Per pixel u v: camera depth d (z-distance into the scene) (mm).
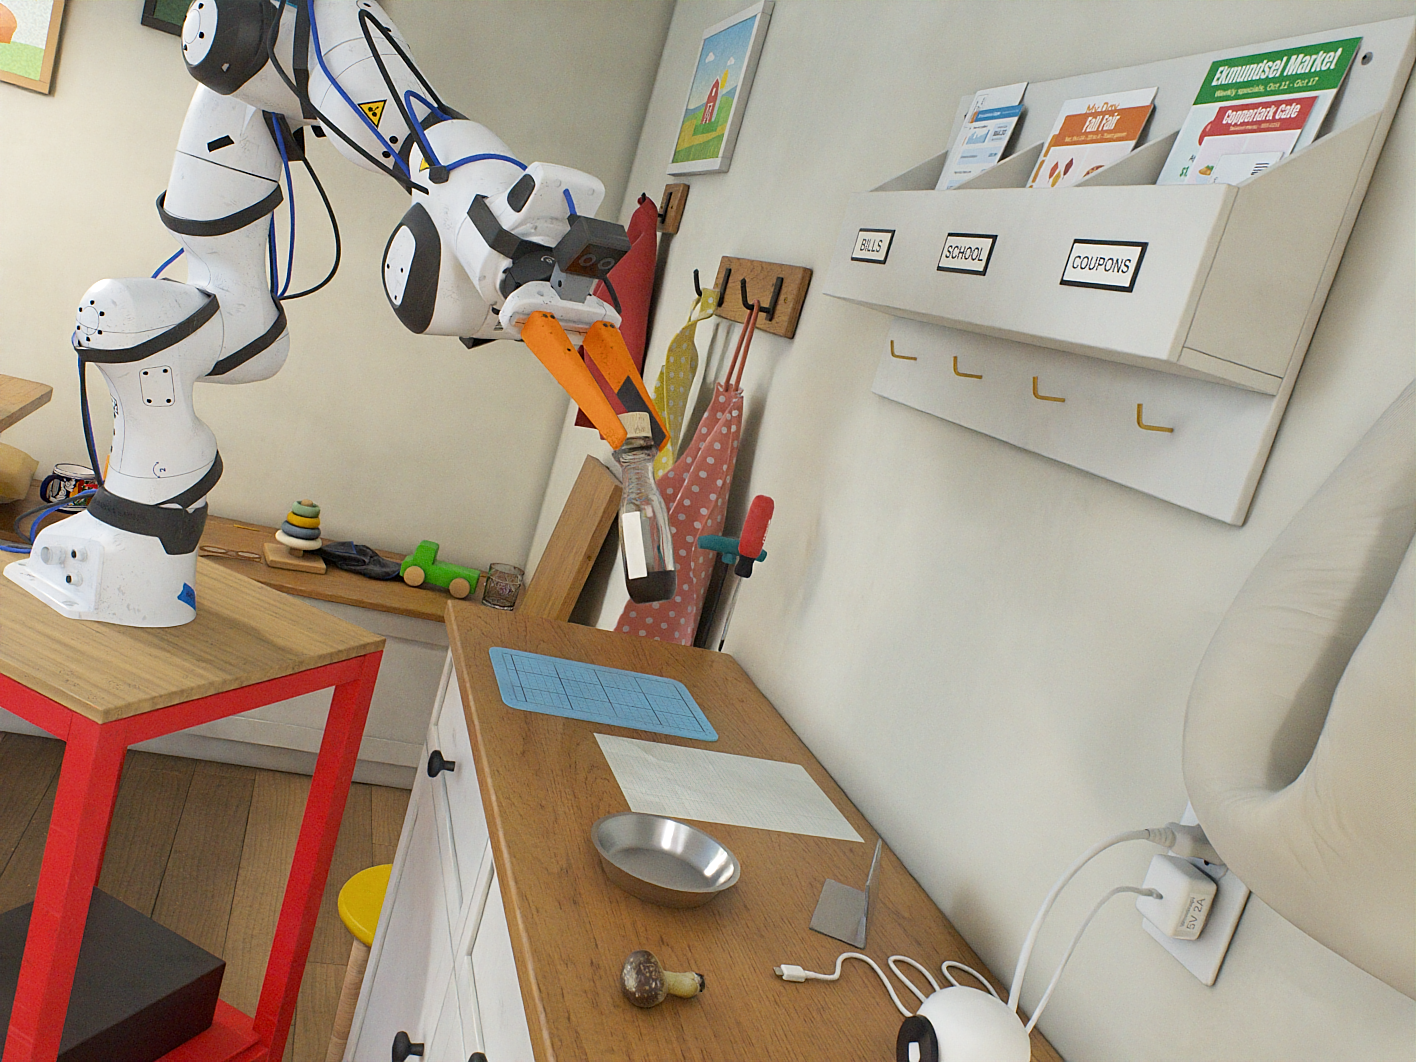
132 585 1375
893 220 1212
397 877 1536
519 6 2834
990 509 1125
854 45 1720
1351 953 556
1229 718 585
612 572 2340
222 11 1174
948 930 1020
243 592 1596
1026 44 1251
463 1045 992
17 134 2633
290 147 1324
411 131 981
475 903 1061
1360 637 580
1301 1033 696
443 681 1518
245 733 2661
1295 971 708
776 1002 836
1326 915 545
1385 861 512
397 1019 1339
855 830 1174
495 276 957
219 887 2228
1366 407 748
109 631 1347
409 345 2957
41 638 1279
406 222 1017
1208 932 768
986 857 1015
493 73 2855
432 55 2811
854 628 1331
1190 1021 773
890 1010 868
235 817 2484
